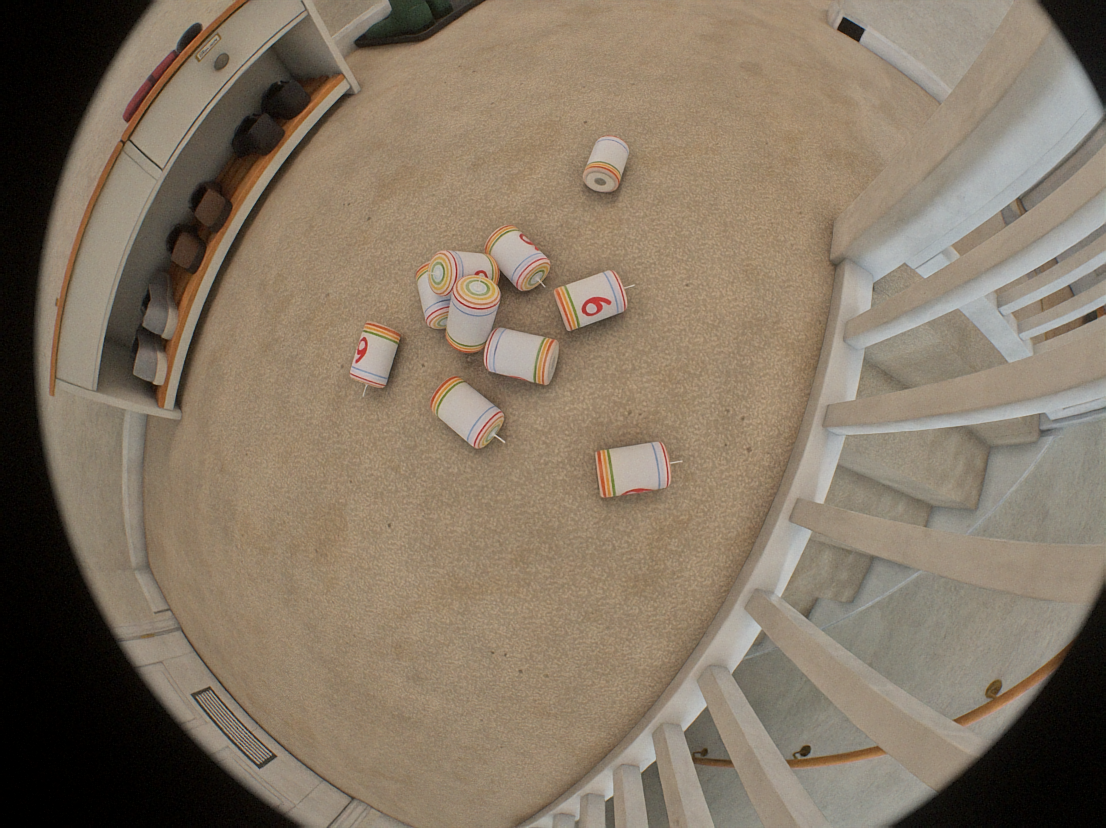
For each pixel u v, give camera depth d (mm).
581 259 461
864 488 773
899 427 252
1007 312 307
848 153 528
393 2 514
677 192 489
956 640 323
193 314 404
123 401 205
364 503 383
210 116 345
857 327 372
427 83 576
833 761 296
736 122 533
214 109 345
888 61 694
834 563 906
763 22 672
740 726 176
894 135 562
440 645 334
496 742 284
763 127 532
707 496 389
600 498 390
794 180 501
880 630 650
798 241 471
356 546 366
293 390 418
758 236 472
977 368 420
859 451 598
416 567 364
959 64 451
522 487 393
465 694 312
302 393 418
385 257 468
